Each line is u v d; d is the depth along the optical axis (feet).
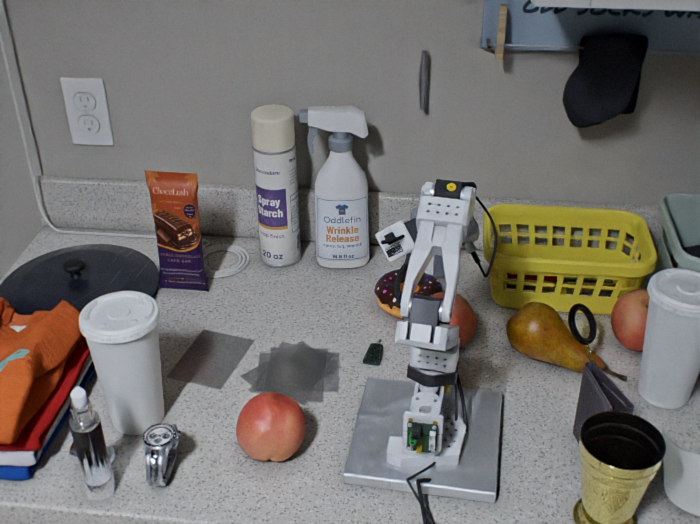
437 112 4.345
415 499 3.235
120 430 3.538
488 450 3.364
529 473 3.334
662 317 3.399
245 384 3.784
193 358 3.935
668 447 3.342
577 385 3.751
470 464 3.305
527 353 3.823
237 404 3.678
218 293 4.358
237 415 3.622
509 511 3.181
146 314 3.300
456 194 3.078
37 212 4.971
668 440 3.375
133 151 4.678
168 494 3.268
